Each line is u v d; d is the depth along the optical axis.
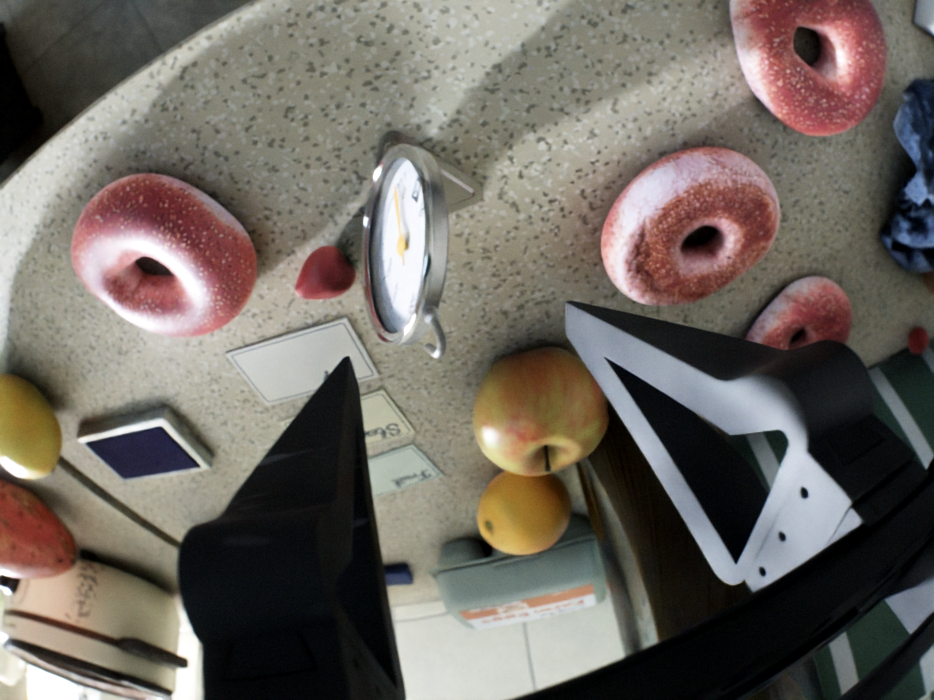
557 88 0.200
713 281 0.252
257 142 0.202
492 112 0.206
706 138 0.220
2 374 0.252
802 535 0.072
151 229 0.193
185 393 0.300
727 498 0.102
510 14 0.177
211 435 0.330
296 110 0.195
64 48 0.799
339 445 0.090
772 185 0.217
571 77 0.197
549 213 0.243
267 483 0.081
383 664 0.084
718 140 0.221
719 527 0.098
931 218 0.226
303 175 0.216
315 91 0.190
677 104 0.208
